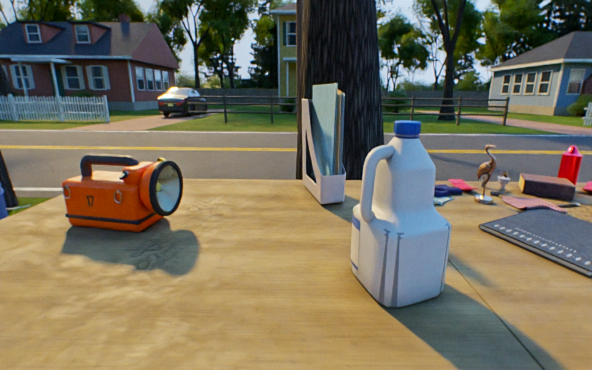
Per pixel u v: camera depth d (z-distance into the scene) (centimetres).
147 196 70.2
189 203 94.7
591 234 72.2
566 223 78.3
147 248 67.1
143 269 59.1
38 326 44.5
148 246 67.9
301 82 282.7
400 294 47.9
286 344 41.7
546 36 3881.6
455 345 41.8
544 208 88.6
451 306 49.5
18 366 38.0
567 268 60.6
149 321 45.7
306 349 40.9
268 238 72.2
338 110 88.7
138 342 41.8
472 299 51.3
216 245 68.7
